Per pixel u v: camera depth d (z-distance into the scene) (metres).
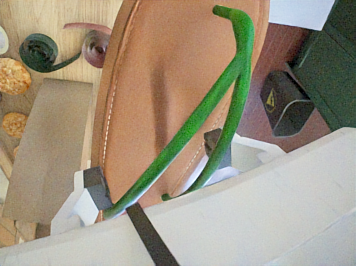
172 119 0.141
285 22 0.589
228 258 0.063
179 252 0.067
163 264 0.058
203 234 0.072
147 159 0.153
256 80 1.744
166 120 0.140
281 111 1.515
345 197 0.073
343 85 1.139
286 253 0.062
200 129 0.150
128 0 0.105
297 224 0.069
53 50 0.397
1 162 0.594
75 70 0.466
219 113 0.148
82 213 0.104
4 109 0.507
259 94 1.860
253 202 0.079
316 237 0.065
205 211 0.079
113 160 0.148
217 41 0.121
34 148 0.356
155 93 0.130
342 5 1.104
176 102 0.135
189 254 0.066
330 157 0.090
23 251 0.070
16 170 0.318
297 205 0.075
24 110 0.522
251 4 0.113
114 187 0.161
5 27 0.363
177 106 0.137
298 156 0.095
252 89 1.810
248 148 0.120
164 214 0.080
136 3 0.105
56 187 0.328
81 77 0.482
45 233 0.470
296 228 0.067
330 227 0.067
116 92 0.127
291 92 1.481
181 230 0.074
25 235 0.360
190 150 0.158
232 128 0.101
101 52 0.446
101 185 0.112
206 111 0.087
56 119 0.412
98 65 0.449
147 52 0.117
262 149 0.114
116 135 0.139
